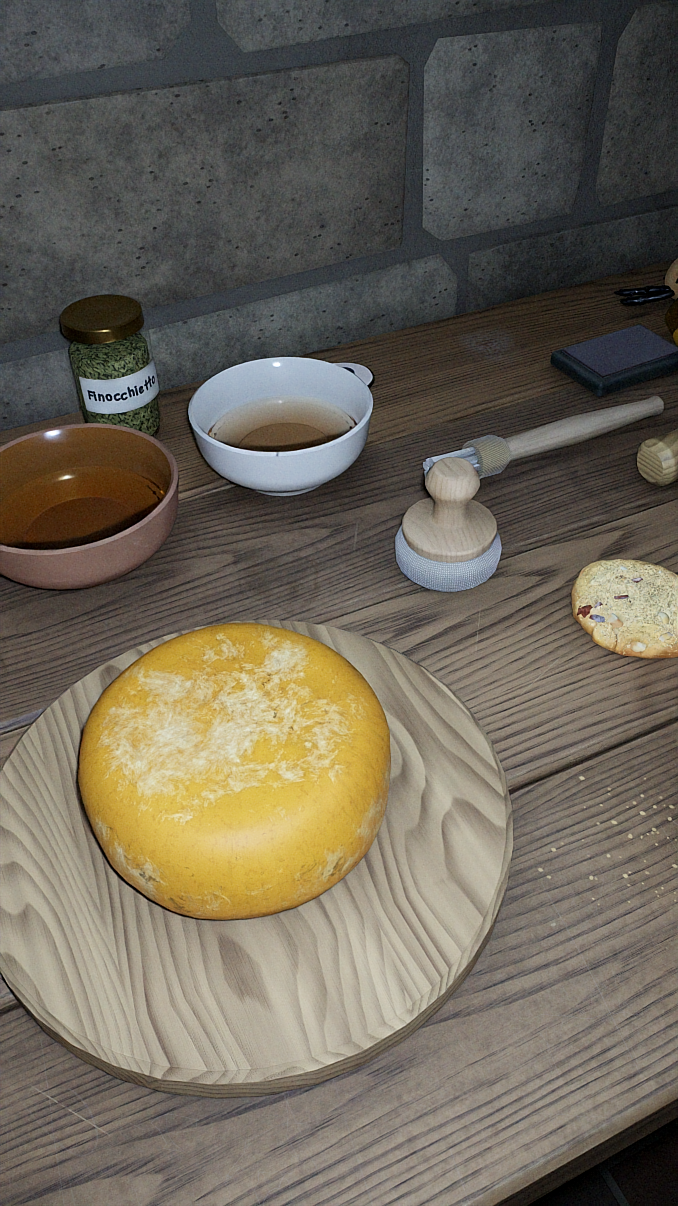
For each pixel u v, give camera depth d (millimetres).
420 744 521
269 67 728
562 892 481
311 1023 412
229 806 415
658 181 951
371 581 656
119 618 636
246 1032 410
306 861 415
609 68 854
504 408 811
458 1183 388
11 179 694
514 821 512
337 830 421
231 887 410
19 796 504
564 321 922
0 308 749
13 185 698
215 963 433
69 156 701
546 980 448
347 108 769
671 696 573
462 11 762
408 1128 403
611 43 839
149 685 468
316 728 445
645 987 444
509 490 727
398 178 827
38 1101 415
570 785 528
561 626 619
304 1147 399
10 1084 421
